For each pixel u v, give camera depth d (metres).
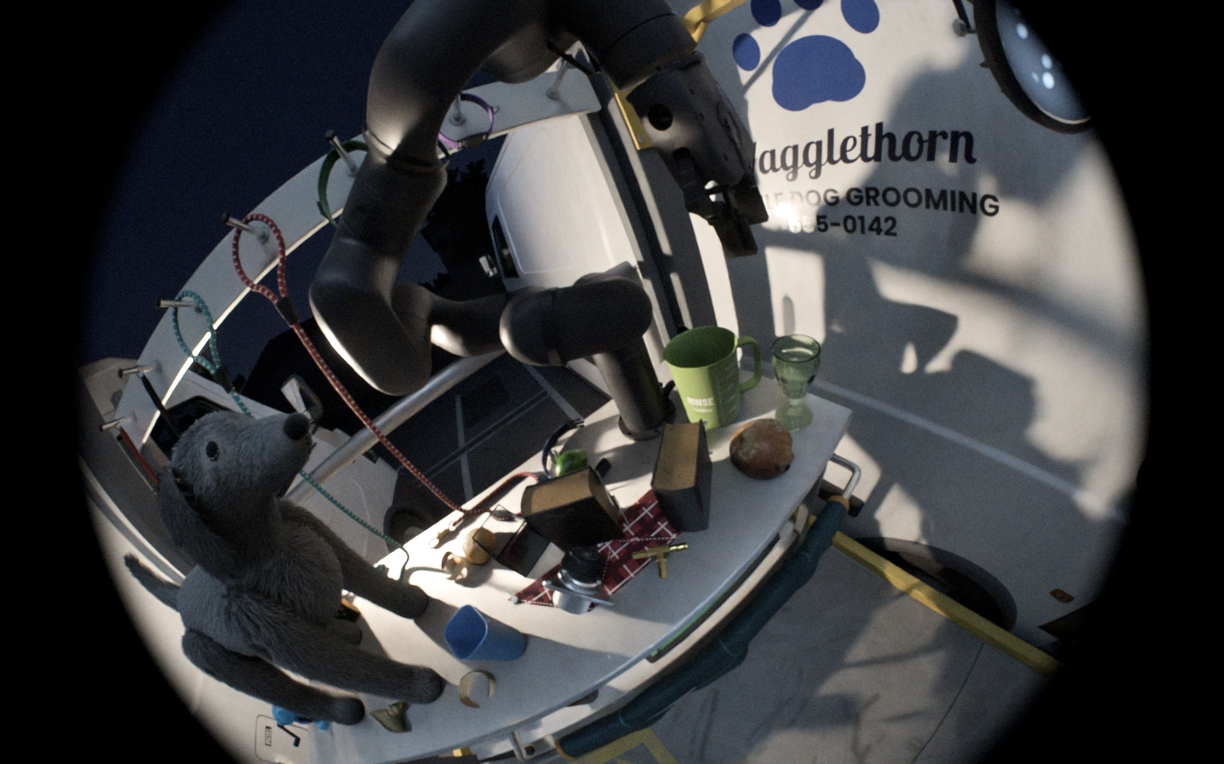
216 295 0.167
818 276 0.500
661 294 0.632
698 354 0.525
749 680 0.510
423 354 0.287
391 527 1.492
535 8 0.080
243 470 0.109
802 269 0.525
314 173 0.218
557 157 1.093
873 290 0.405
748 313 0.743
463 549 0.414
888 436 0.496
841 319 0.503
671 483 0.302
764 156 0.451
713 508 0.367
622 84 0.150
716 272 0.755
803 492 0.324
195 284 0.133
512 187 1.798
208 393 0.514
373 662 0.172
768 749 0.290
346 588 0.246
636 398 0.492
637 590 0.307
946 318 0.290
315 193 0.231
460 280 10.382
